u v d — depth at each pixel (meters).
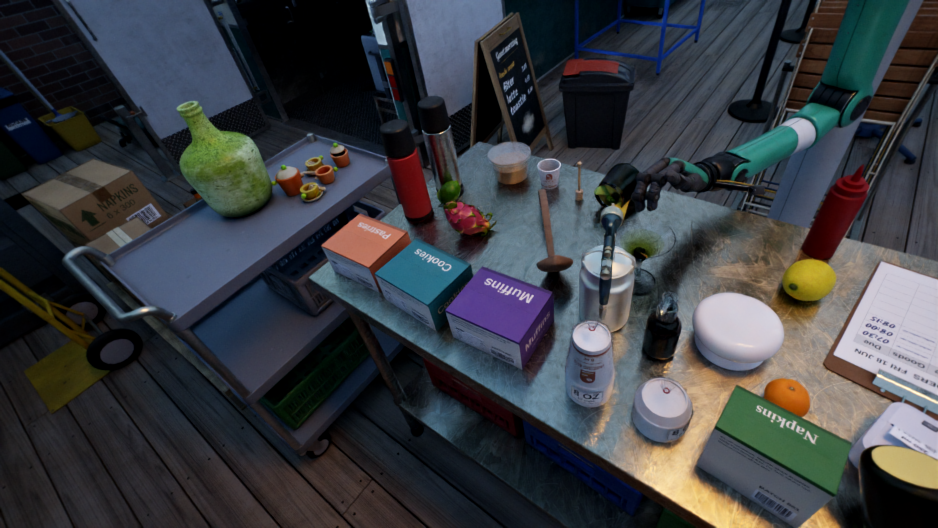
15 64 3.938
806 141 1.023
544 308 0.822
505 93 2.423
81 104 4.341
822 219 0.864
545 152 2.950
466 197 1.237
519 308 0.820
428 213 1.183
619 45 4.112
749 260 0.936
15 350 2.286
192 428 1.811
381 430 1.695
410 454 1.611
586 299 0.815
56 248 2.296
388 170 1.409
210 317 1.548
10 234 2.159
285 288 1.494
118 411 1.923
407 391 1.527
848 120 1.046
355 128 3.606
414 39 2.433
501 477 1.281
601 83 2.577
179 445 1.764
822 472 0.522
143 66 3.019
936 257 1.919
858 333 0.778
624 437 0.709
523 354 0.800
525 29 3.393
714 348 0.738
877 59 0.957
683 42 3.680
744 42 3.784
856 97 1.010
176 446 1.762
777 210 1.429
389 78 2.624
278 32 3.692
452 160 1.188
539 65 3.714
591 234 1.060
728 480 0.630
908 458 0.548
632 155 2.788
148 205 2.033
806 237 0.921
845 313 0.814
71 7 2.646
